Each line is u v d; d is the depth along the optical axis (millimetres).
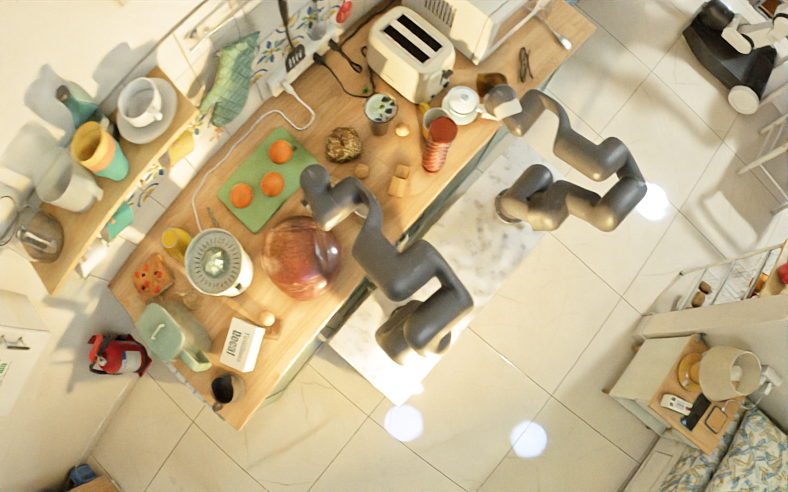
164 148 850
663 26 3041
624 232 2664
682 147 2878
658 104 2893
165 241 1202
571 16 1825
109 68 737
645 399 2006
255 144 1427
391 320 1352
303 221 1361
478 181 1806
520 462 2290
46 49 539
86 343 1251
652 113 2866
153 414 1849
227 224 1361
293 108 1480
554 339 2452
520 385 2365
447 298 1096
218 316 1305
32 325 765
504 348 2379
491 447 2269
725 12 2769
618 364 2516
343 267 1438
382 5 1628
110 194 792
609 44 2886
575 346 2474
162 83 842
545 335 2444
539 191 1524
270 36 1208
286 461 2001
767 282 1852
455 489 2184
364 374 1576
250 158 1407
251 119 1436
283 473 1984
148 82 792
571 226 2588
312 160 1461
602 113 2771
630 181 1370
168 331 1045
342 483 2051
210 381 1261
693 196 2832
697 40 2919
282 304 1368
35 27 484
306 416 2072
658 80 2931
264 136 1439
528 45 1747
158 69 862
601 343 2513
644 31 2985
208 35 911
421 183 1549
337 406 2121
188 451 1867
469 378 2308
